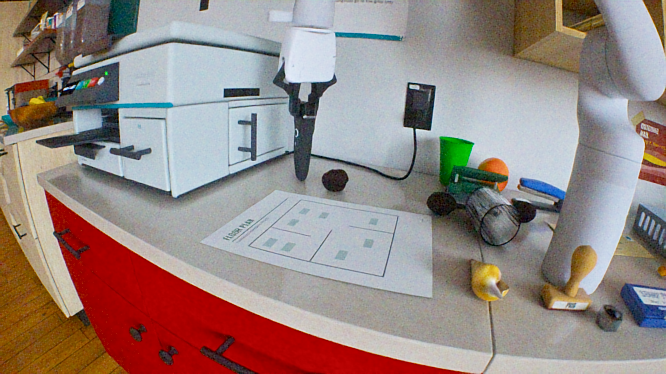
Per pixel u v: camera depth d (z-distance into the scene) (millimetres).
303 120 543
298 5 436
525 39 469
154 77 390
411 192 583
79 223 448
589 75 241
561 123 583
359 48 715
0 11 1040
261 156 673
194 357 402
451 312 254
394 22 659
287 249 348
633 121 489
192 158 465
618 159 211
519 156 650
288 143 866
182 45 383
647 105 456
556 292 246
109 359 805
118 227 344
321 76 525
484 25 587
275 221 417
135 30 962
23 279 998
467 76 643
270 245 353
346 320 242
